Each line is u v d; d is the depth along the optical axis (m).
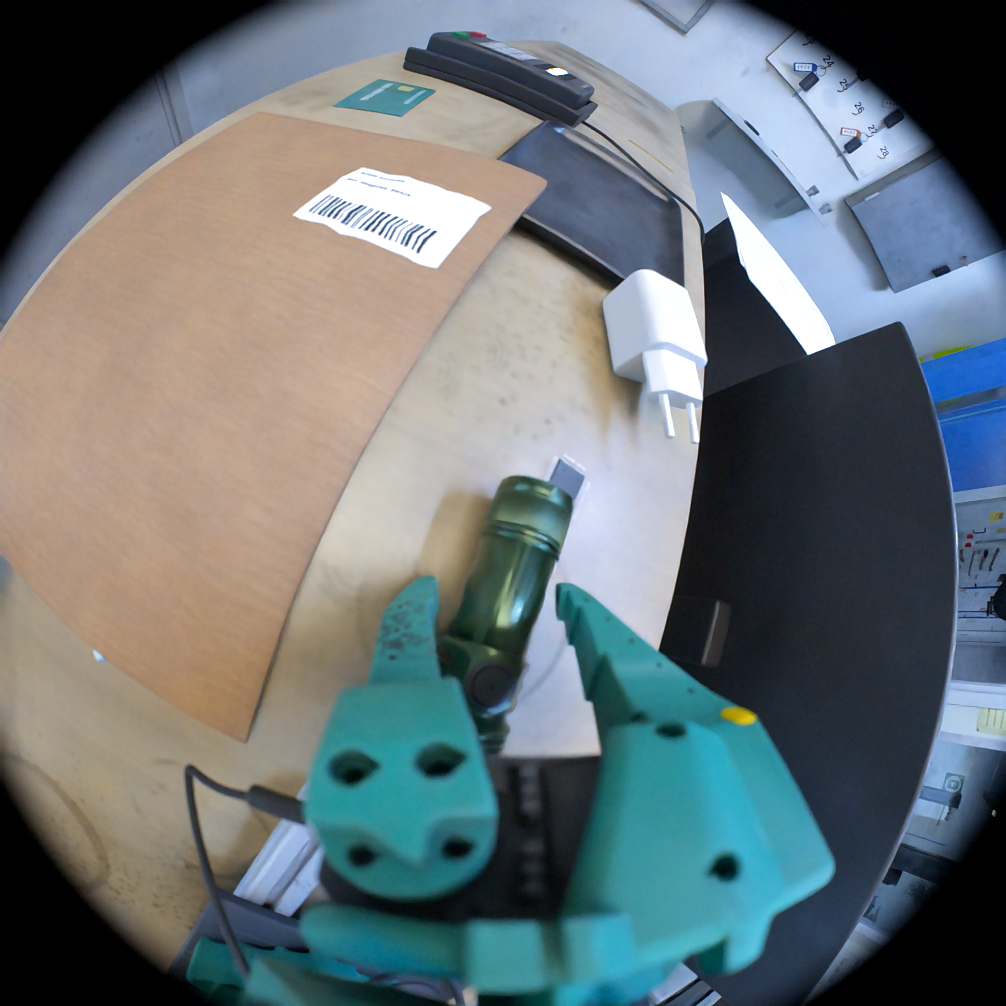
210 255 0.084
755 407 0.267
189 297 0.081
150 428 0.077
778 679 0.172
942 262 0.292
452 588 0.121
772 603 0.200
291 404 0.099
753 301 0.290
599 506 0.148
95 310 0.060
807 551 0.187
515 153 0.141
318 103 0.103
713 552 0.267
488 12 0.248
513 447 0.135
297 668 0.097
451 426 0.126
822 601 0.164
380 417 0.111
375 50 0.348
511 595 0.095
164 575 0.076
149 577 0.074
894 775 0.072
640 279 0.130
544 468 0.139
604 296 0.165
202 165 0.074
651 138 0.278
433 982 0.064
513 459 0.134
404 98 0.128
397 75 0.129
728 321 0.335
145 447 0.076
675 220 0.200
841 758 0.107
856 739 0.104
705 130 0.457
